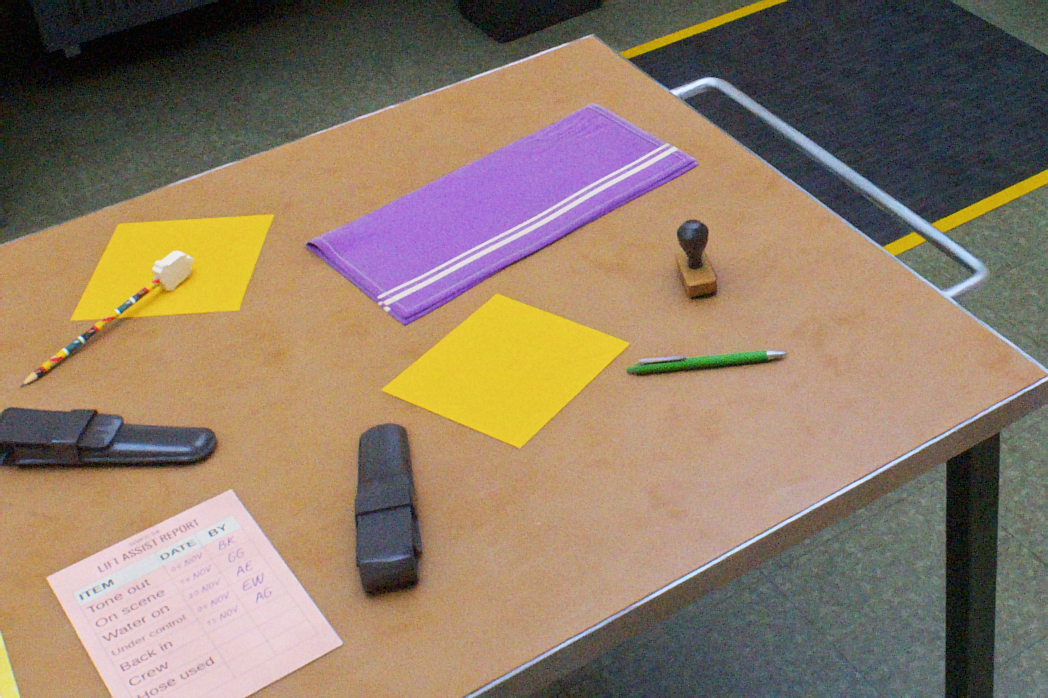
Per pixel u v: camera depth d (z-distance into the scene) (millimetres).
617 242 1685
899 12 3631
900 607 2244
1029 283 2824
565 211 1727
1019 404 1483
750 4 3685
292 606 1295
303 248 1692
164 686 1234
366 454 1415
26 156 3251
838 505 1387
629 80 1952
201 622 1284
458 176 1789
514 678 1239
